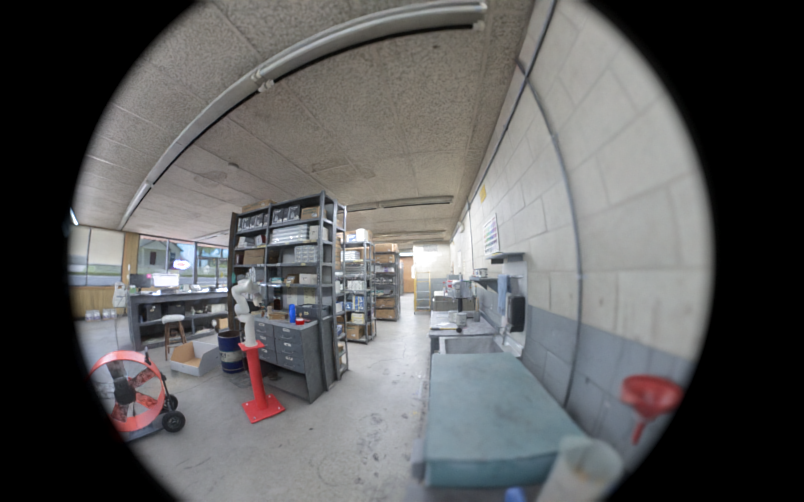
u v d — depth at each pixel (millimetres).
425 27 511
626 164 277
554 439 307
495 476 303
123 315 2456
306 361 1648
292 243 2096
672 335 161
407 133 1406
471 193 2511
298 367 1629
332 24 503
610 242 381
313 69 744
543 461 276
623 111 230
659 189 196
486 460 313
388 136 1440
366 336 3485
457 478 328
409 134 1419
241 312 1378
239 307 1365
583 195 483
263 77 685
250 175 1802
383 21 469
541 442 314
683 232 149
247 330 1396
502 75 747
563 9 217
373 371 2423
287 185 2203
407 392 1893
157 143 853
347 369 2451
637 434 134
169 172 1282
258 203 2375
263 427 1116
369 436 1209
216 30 352
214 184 1809
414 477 391
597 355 397
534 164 795
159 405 719
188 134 881
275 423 1203
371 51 676
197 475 469
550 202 710
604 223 400
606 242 398
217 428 928
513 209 1164
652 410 114
